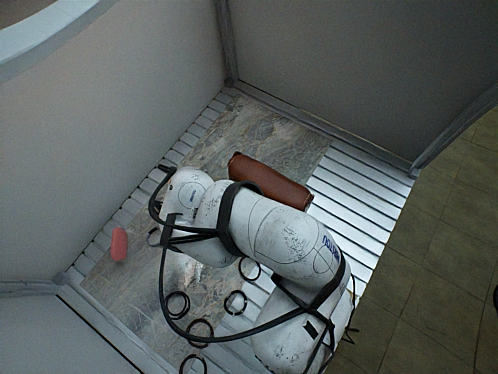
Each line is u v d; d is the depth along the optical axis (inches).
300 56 33.56
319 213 34.81
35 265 29.12
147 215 35.73
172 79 33.14
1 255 25.69
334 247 12.48
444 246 65.11
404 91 29.16
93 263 33.73
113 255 30.59
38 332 24.97
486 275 62.29
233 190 14.24
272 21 31.72
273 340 12.72
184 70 34.16
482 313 59.54
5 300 26.87
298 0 27.77
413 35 24.23
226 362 28.81
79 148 26.68
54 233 29.07
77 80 23.18
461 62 23.94
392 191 35.94
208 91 40.85
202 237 14.32
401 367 56.01
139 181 37.37
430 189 71.00
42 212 26.58
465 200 69.37
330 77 33.51
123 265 33.30
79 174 28.20
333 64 31.73
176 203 17.00
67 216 29.48
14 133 21.30
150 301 31.52
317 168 37.34
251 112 41.51
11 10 18.62
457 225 66.93
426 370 55.80
